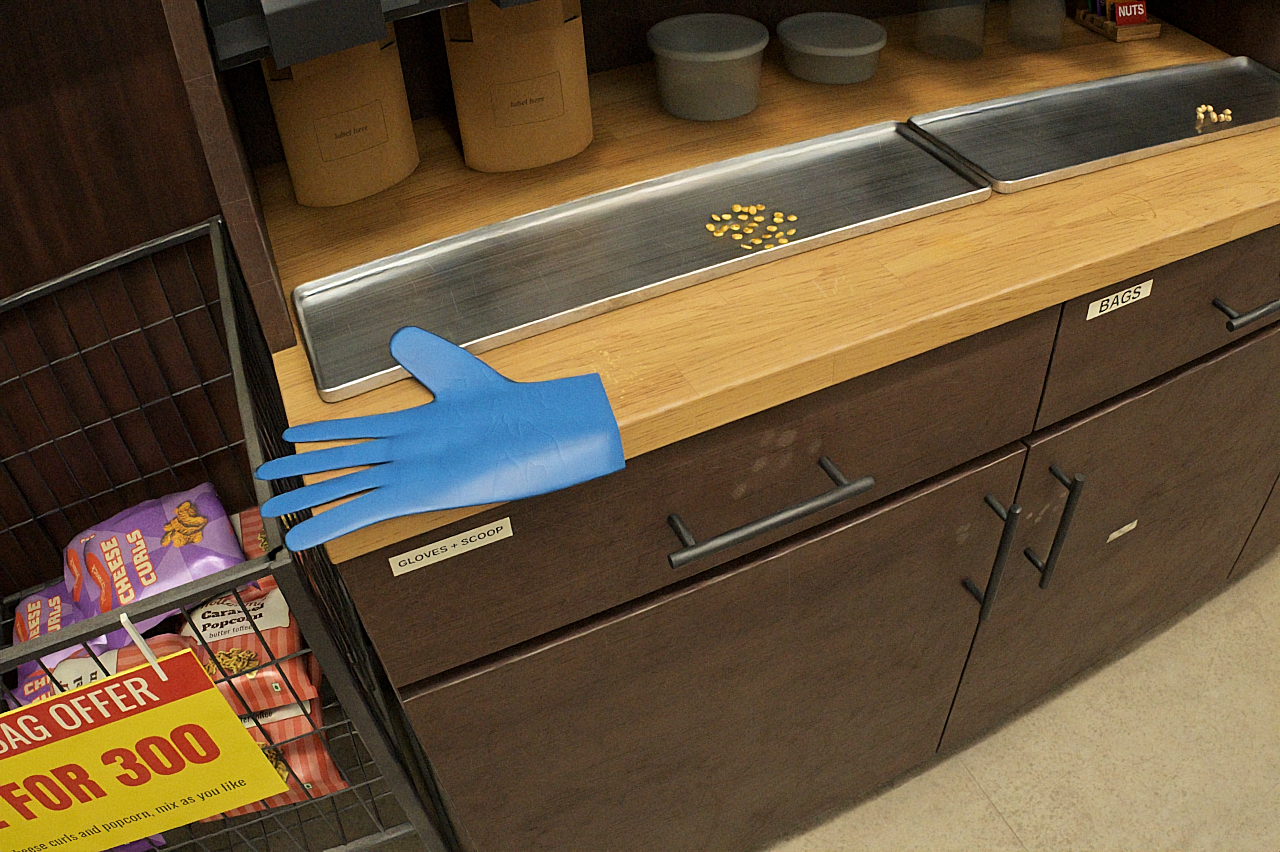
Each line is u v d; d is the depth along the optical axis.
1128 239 0.794
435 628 0.717
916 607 1.013
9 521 1.093
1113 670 1.503
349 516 0.605
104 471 1.103
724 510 0.774
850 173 0.875
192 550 1.012
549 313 0.743
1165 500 1.154
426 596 0.692
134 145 0.906
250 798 0.777
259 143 0.957
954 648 1.122
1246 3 1.060
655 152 0.927
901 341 0.727
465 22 0.813
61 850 0.717
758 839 1.241
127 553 1.005
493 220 0.854
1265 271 0.934
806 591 0.898
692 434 0.693
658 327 0.729
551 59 0.855
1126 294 0.836
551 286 0.768
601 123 0.981
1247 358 1.032
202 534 1.025
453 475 0.626
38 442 1.052
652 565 0.778
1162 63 1.089
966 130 0.934
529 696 0.819
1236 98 1.011
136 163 0.919
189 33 0.557
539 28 0.829
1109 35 1.140
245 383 0.777
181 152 0.936
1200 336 0.947
